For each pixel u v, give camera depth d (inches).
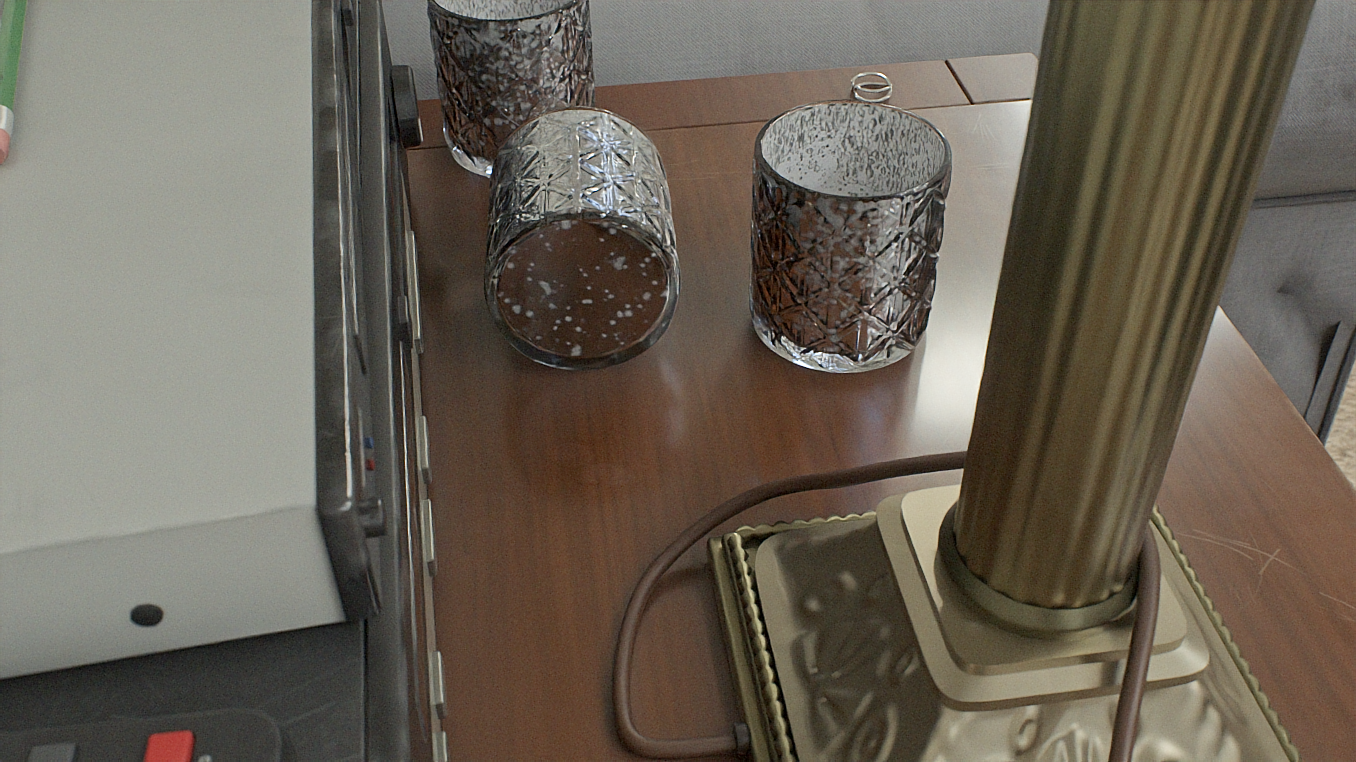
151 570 10.84
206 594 11.15
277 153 14.88
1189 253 10.16
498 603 16.87
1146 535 13.42
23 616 10.87
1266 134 9.72
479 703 15.72
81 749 9.88
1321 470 18.57
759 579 16.08
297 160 14.76
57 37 17.10
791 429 19.29
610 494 18.32
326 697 11.30
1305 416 42.40
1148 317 10.51
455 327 21.16
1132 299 10.39
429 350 20.73
